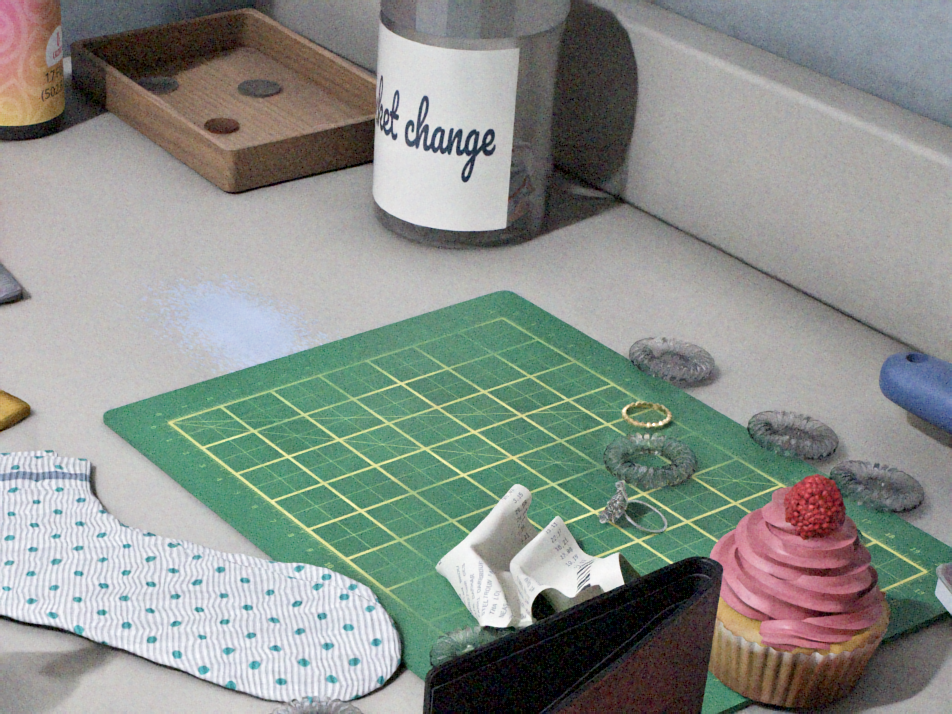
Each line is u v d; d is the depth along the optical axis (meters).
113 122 1.184
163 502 0.863
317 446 0.893
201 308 1.001
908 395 0.882
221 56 1.255
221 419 0.911
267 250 1.053
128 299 1.009
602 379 0.941
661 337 0.981
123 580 0.806
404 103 1.021
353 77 1.182
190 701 0.756
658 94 1.052
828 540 0.727
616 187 1.099
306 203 1.098
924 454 0.897
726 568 0.741
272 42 1.245
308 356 0.957
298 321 0.992
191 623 0.784
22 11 1.119
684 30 1.044
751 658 0.739
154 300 1.007
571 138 1.116
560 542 0.818
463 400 0.925
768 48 1.025
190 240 1.062
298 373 0.944
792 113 0.983
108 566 0.814
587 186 1.117
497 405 0.922
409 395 0.929
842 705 0.756
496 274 1.033
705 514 0.852
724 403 0.932
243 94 1.205
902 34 0.957
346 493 0.863
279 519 0.847
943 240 0.934
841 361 0.963
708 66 1.017
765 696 0.747
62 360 0.960
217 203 1.097
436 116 1.014
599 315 0.998
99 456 0.892
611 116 1.085
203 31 1.249
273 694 0.755
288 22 1.296
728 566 0.741
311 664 0.765
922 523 0.854
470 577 0.787
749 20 1.030
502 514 0.806
